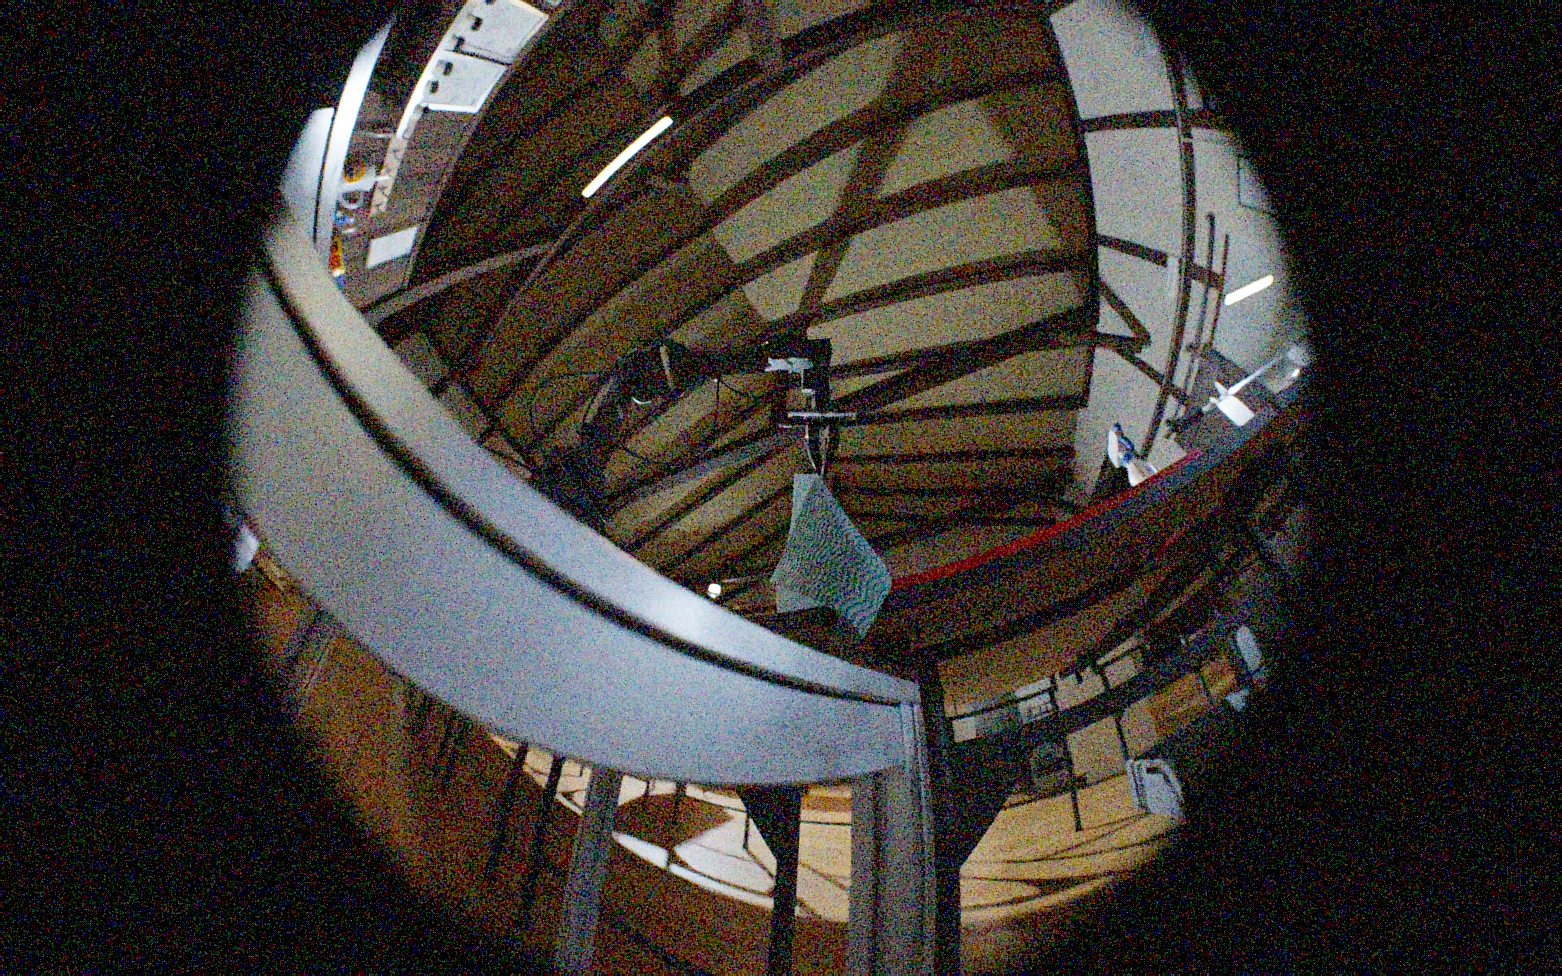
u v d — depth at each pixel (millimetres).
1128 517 203
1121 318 1873
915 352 4034
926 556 6004
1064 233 2035
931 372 2981
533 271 2533
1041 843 392
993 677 653
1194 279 834
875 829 100
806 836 1087
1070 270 2169
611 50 2159
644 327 4373
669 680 69
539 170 2787
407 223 681
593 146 2835
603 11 1621
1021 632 288
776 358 479
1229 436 131
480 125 2036
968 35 1173
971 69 1423
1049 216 2024
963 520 4400
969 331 3429
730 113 2670
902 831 89
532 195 2850
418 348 2845
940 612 310
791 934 122
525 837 406
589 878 152
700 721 68
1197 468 158
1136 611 417
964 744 235
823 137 2581
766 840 236
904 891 62
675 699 67
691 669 76
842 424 502
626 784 1666
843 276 3757
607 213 3362
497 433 4065
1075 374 2920
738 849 853
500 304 2727
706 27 1848
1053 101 1217
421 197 649
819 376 493
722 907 378
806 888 515
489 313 2788
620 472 5291
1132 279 1530
